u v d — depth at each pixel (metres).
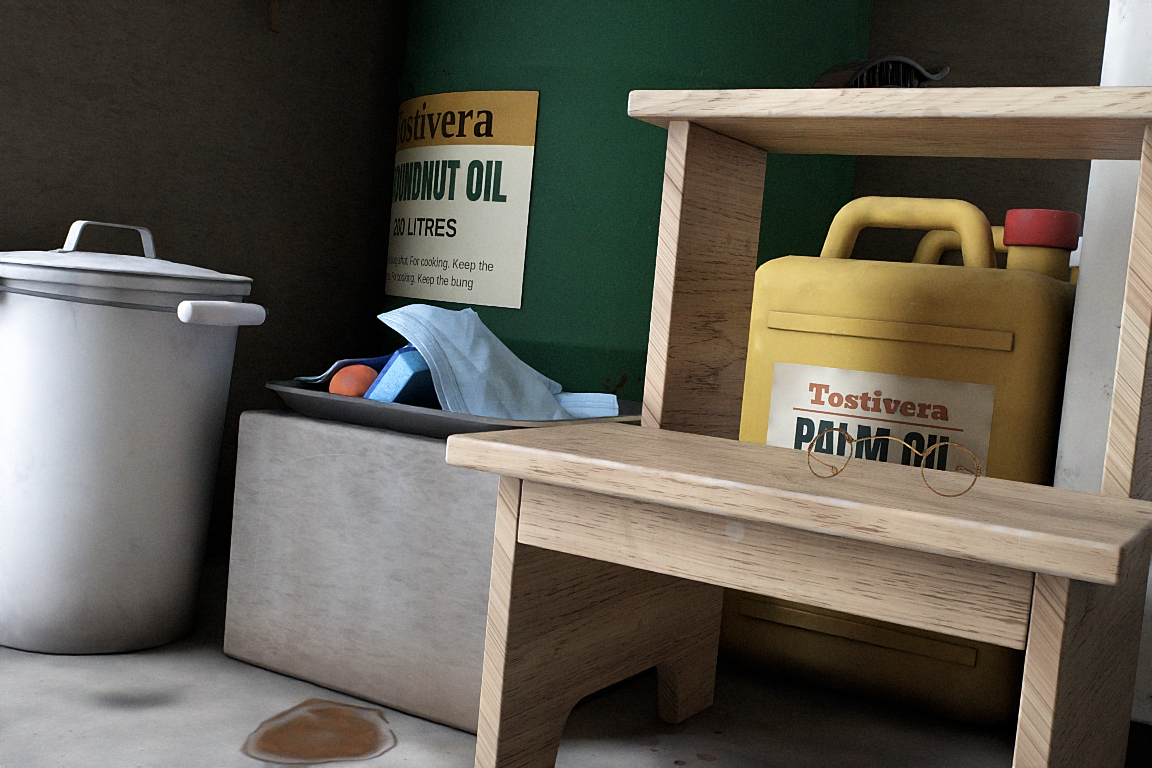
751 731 1.039
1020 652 1.075
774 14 1.341
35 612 1.068
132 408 1.060
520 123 1.340
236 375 1.484
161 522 1.097
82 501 1.057
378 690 1.014
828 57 1.399
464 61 1.373
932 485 0.754
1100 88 0.770
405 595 0.998
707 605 1.062
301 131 1.529
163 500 1.094
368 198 1.646
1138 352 0.779
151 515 1.088
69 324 1.033
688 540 0.735
